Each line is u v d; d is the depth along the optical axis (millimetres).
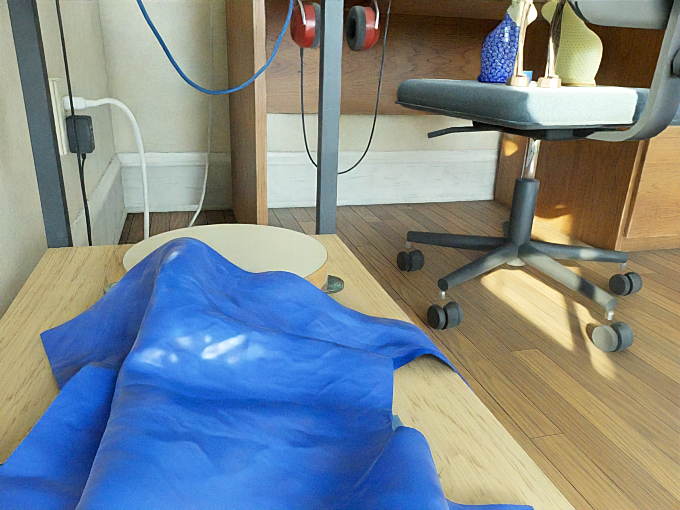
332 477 280
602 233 1599
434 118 2000
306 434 305
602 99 944
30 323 482
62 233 662
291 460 286
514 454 343
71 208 1026
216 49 1720
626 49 1477
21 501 259
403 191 2053
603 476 724
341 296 560
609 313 1039
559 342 1067
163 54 1684
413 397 397
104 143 1515
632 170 1480
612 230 1561
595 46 1097
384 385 348
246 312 415
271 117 1838
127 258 506
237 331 354
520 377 943
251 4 1101
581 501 681
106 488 230
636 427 825
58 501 260
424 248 1572
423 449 265
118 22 1623
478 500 306
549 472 726
